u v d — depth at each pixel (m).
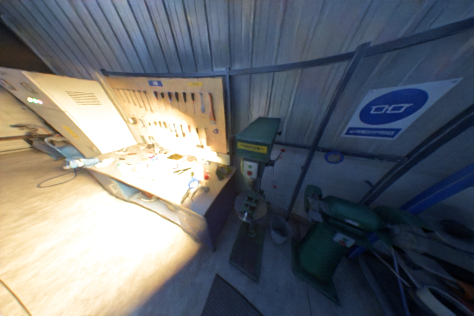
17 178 2.840
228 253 1.429
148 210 1.949
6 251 1.725
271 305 1.157
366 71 0.858
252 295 1.192
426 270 1.024
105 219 1.885
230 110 1.218
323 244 1.049
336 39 0.845
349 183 1.211
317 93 0.989
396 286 1.219
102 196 2.263
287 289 1.227
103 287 1.325
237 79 1.192
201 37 1.167
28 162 3.344
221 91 1.125
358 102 0.920
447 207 1.055
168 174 1.457
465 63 0.772
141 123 1.915
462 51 0.754
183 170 1.518
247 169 0.689
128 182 1.359
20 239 1.812
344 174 1.188
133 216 1.882
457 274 0.984
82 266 1.478
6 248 1.752
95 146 1.994
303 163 1.300
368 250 1.486
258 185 1.086
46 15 1.895
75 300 1.300
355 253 1.359
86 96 1.821
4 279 1.520
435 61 0.786
